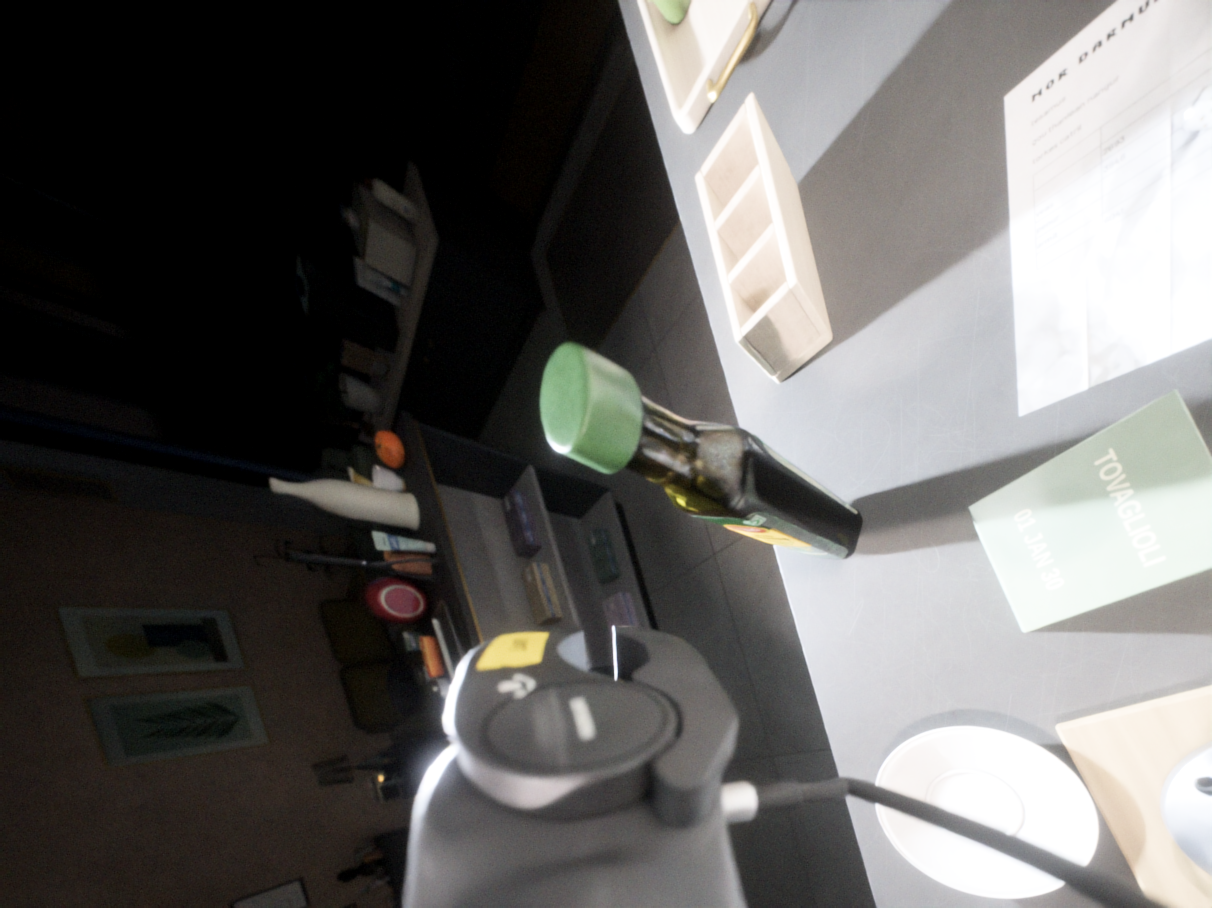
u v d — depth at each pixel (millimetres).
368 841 2956
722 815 83
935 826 93
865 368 275
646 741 77
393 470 1224
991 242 223
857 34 242
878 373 271
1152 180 185
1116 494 179
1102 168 193
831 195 267
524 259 1767
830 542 265
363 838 2939
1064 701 243
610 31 1292
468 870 60
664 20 309
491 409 2273
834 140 260
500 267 1656
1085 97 192
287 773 2715
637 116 1317
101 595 2301
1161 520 172
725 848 79
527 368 1986
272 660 2772
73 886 2057
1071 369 213
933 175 233
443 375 1981
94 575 2297
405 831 2884
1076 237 203
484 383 2078
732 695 1566
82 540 2291
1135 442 173
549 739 73
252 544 2815
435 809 69
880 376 270
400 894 2789
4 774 1981
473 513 1430
